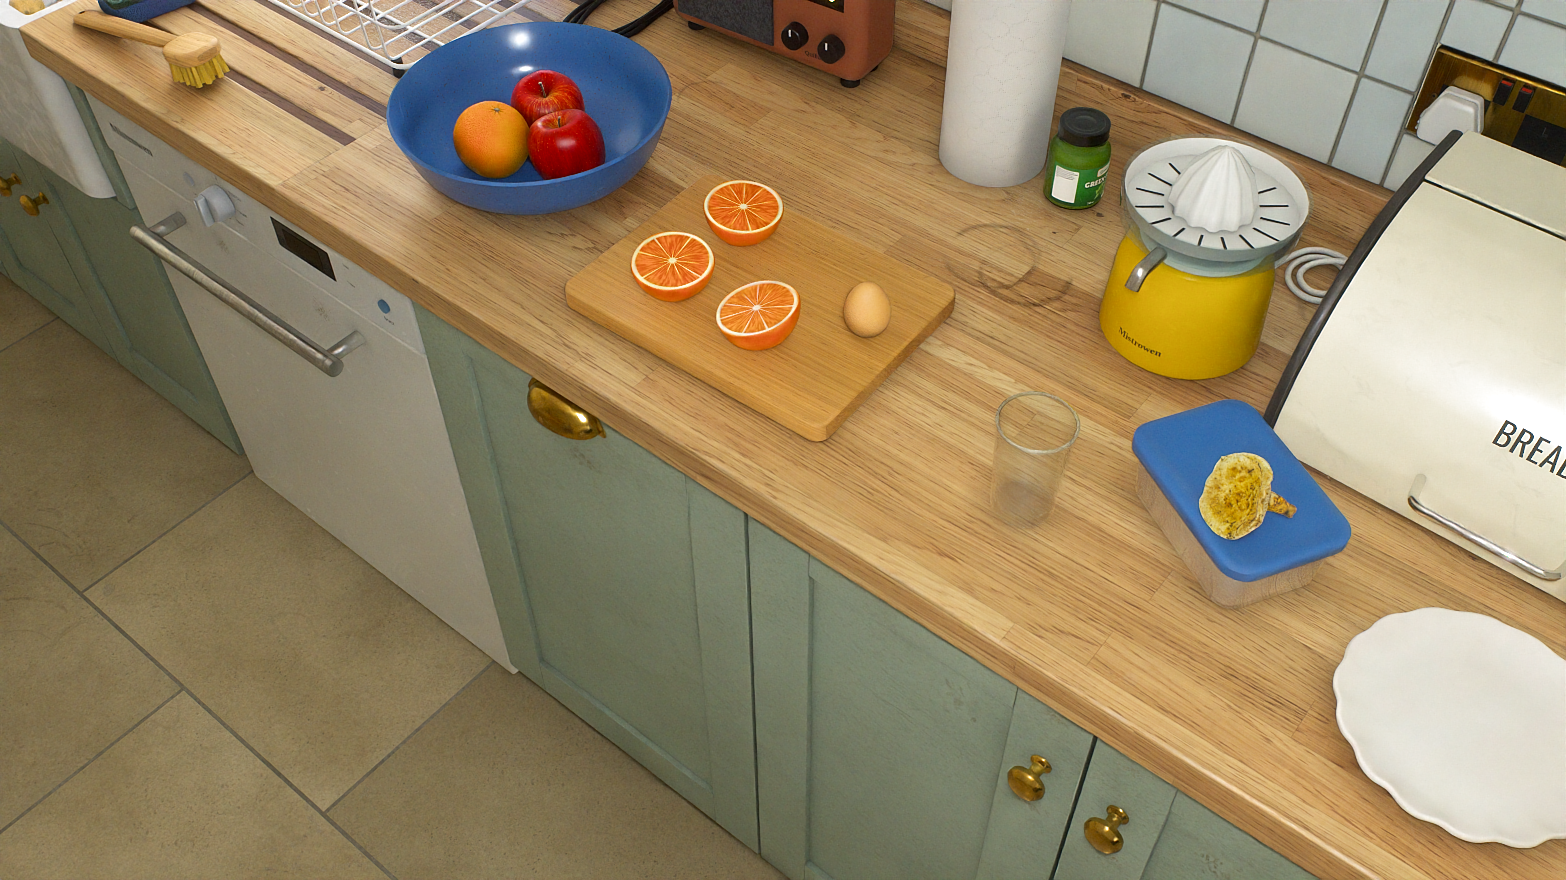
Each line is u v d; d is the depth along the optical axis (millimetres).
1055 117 1501
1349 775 977
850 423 1203
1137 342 1217
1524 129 1199
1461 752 974
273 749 2016
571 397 1269
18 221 2242
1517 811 943
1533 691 1007
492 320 1291
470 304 1306
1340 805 962
